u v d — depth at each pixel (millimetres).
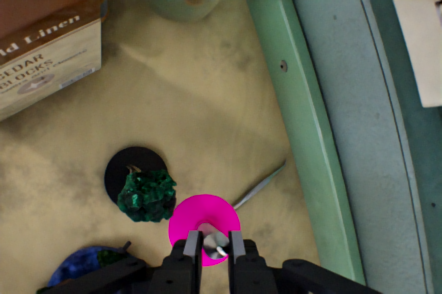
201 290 327
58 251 284
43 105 283
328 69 292
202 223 245
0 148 270
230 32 344
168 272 111
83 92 295
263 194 352
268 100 356
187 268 126
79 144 293
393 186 259
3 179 270
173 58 324
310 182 345
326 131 308
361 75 257
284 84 335
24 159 277
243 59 348
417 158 220
